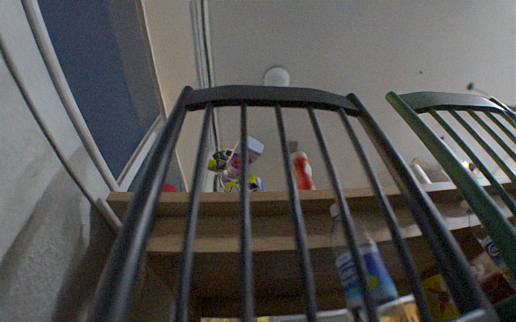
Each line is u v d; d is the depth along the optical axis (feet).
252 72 7.175
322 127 8.761
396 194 1.472
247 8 5.898
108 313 0.462
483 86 7.641
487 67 7.070
